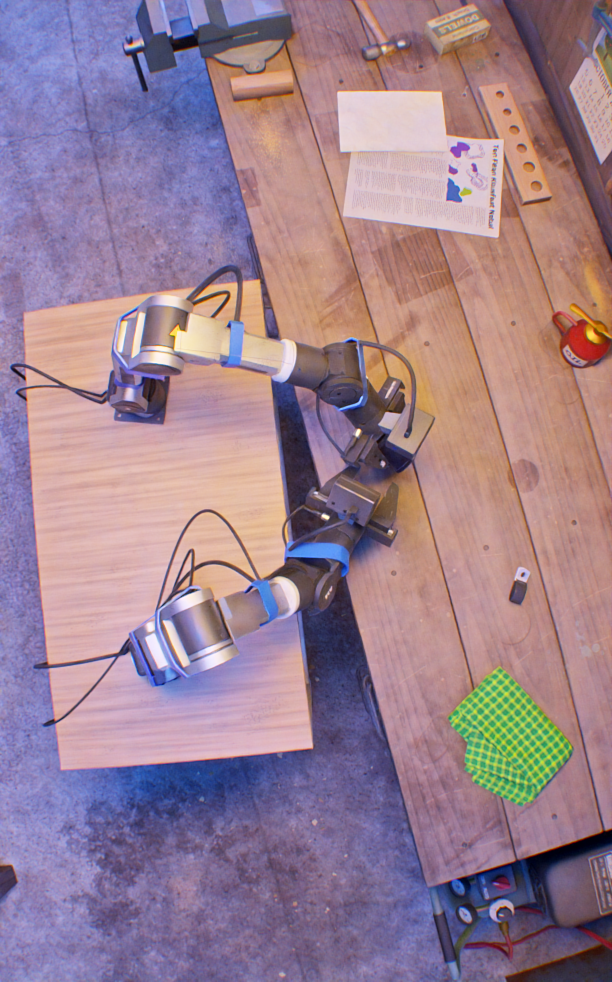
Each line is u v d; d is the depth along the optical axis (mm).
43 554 1406
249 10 1461
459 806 1378
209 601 1000
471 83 1544
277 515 1414
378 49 1523
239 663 1385
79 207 2438
